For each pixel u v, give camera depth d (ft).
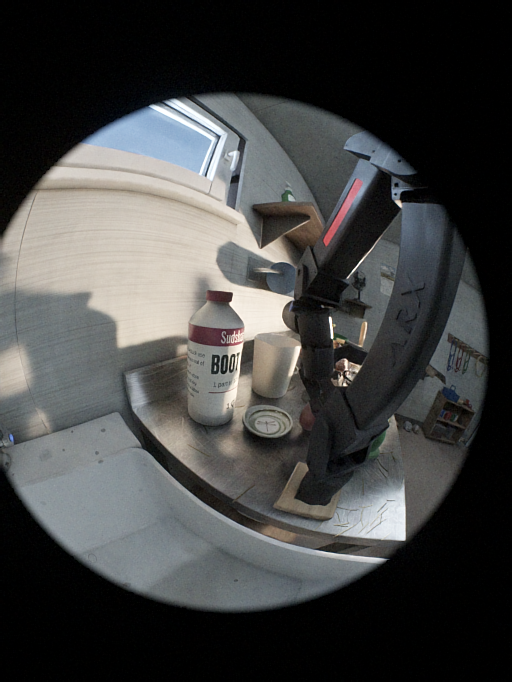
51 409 0.501
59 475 0.262
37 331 0.389
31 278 0.254
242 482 0.639
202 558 0.493
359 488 0.458
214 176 0.925
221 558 0.516
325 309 0.799
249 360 2.131
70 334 0.611
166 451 0.796
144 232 0.786
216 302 0.875
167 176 0.638
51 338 0.492
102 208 0.449
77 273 0.537
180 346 1.349
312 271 0.666
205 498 1.965
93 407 0.809
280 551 0.269
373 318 5.194
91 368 0.777
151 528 0.700
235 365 0.941
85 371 0.741
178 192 0.722
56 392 0.548
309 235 1.915
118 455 0.622
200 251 1.209
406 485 1.317
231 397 1.001
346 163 1.000
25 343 0.313
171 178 0.676
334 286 0.700
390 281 4.168
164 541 0.595
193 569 0.345
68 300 0.545
